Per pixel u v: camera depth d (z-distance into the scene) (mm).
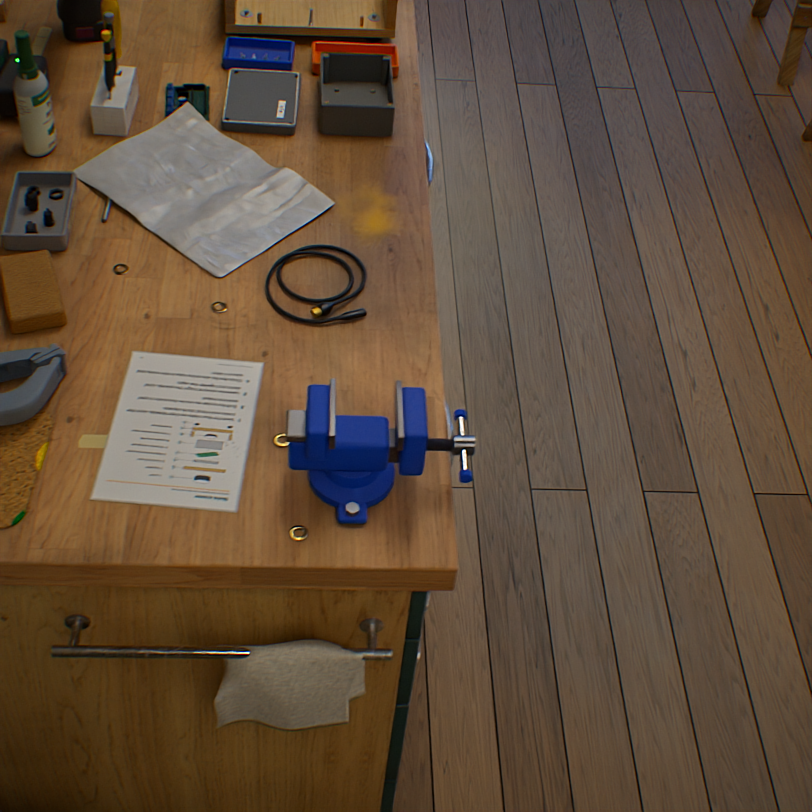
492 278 2846
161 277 1438
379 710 1431
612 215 3042
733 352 2738
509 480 2436
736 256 2970
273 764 1523
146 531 1190
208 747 1484
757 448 2546
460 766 2014
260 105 1667
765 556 2356
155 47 1769
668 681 2153
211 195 1545
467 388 2599
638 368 2680
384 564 1185
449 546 1206
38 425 1267
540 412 2568
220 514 1211
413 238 1522
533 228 2983
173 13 1836
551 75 3455
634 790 2009
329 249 1496
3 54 1622
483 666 2145
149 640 1300
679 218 3054
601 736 2070
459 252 2900
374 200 1568
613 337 2742
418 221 1546
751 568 2334
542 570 2294
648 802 1996
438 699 2094
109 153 1579
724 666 2182
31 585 1183
